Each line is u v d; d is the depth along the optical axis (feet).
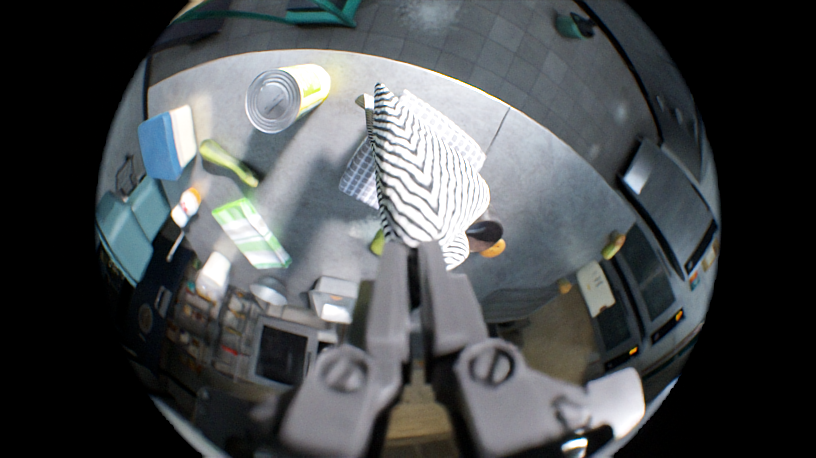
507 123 0.911
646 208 2.776
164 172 0.576
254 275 1.916
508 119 0.894
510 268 1.898
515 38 2.228
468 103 0.849
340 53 0.646
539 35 2.035
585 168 1.068
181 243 4.287
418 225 0.233
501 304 2.484
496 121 0.908
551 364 6.535
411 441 4.562
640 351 1.688
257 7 1.230
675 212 1.599
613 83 2.186
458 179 0.294
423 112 0.709
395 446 4.227
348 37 2.332
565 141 3.724
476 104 0.850
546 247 1.697
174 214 0.939
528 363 7.976
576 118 3.237
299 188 1.155
